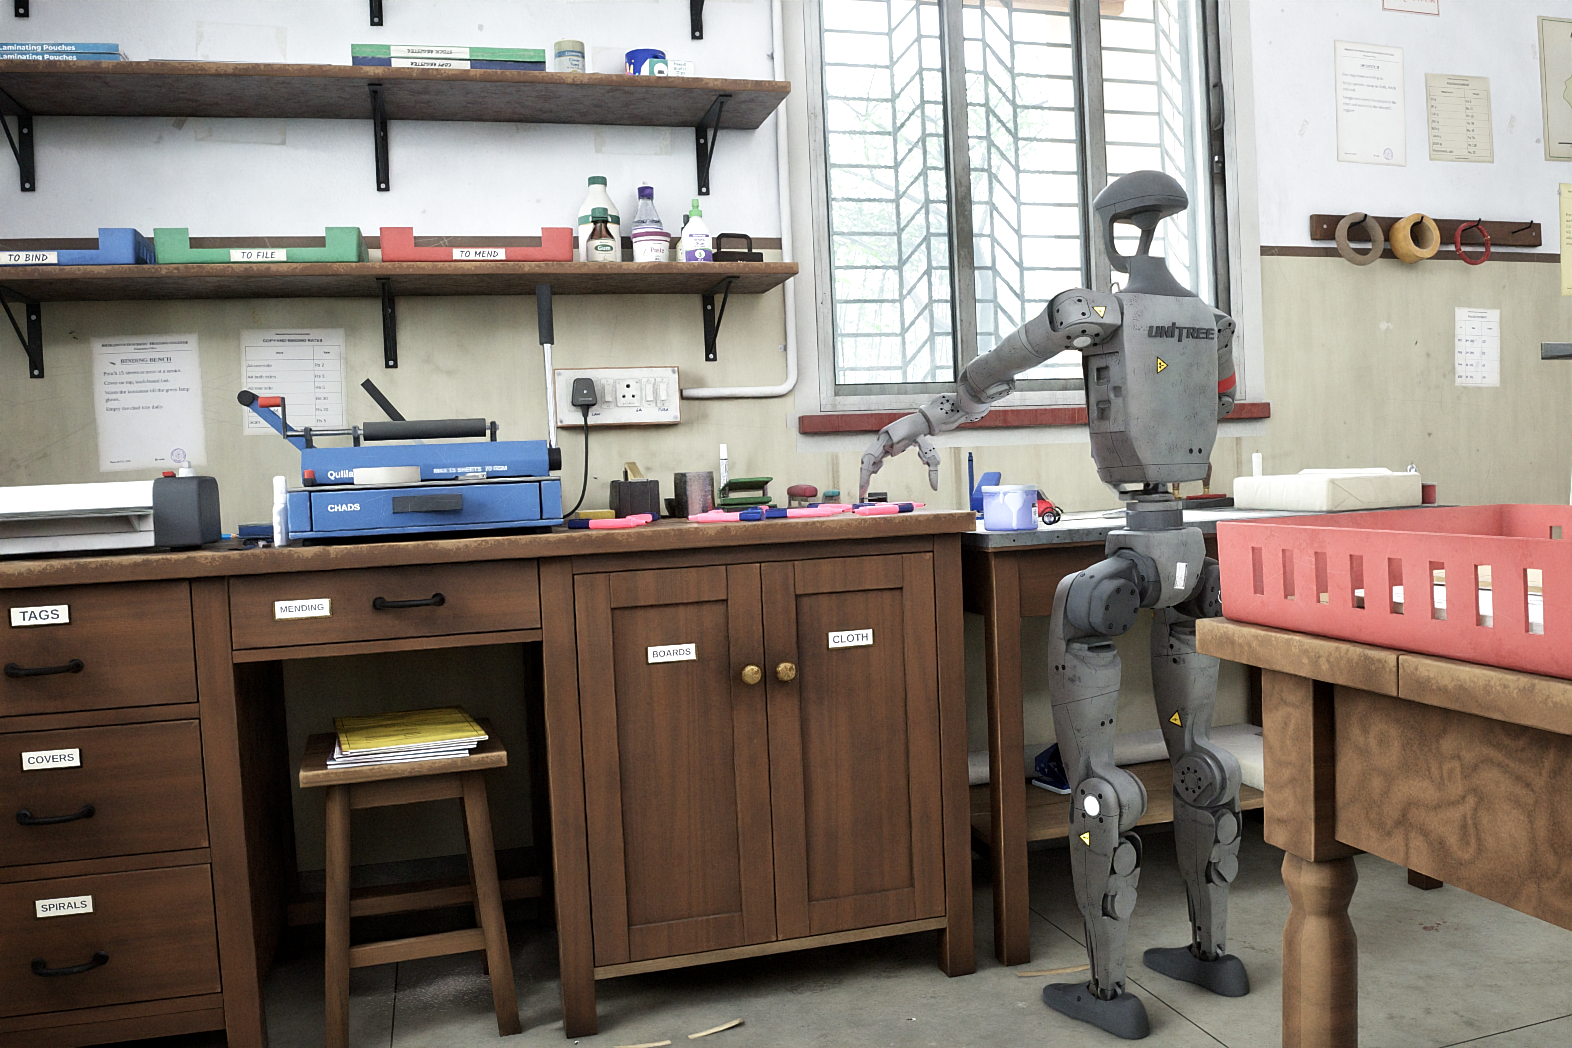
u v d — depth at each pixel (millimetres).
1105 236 1921
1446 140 3046
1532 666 632
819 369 2610
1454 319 3067
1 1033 1713
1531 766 689
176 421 2275
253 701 2056
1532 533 947
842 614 2047
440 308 2400
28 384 2203
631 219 2497
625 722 1954
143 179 2246
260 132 2299
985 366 1942
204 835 1780
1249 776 2422
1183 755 2026
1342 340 2974
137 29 2234
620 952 1954
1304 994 871
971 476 2517
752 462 2580
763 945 2021
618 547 1910
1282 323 2925
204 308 2283
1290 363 2935
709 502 2334
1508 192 3106
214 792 1782
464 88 2193
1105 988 1892
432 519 1850
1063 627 1895
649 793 1967
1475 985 1956
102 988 1746
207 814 1789
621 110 2378
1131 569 1883
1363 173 2979
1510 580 642
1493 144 3089
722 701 1996
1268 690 890
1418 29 3015
